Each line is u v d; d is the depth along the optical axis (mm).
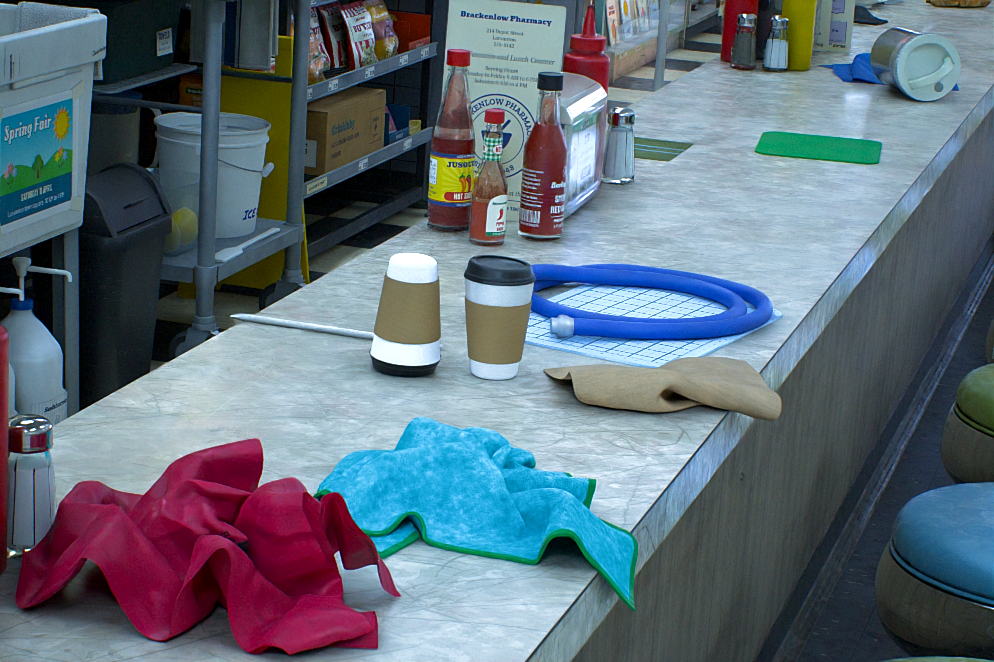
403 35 6194
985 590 2806
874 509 4298
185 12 5407
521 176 2865
